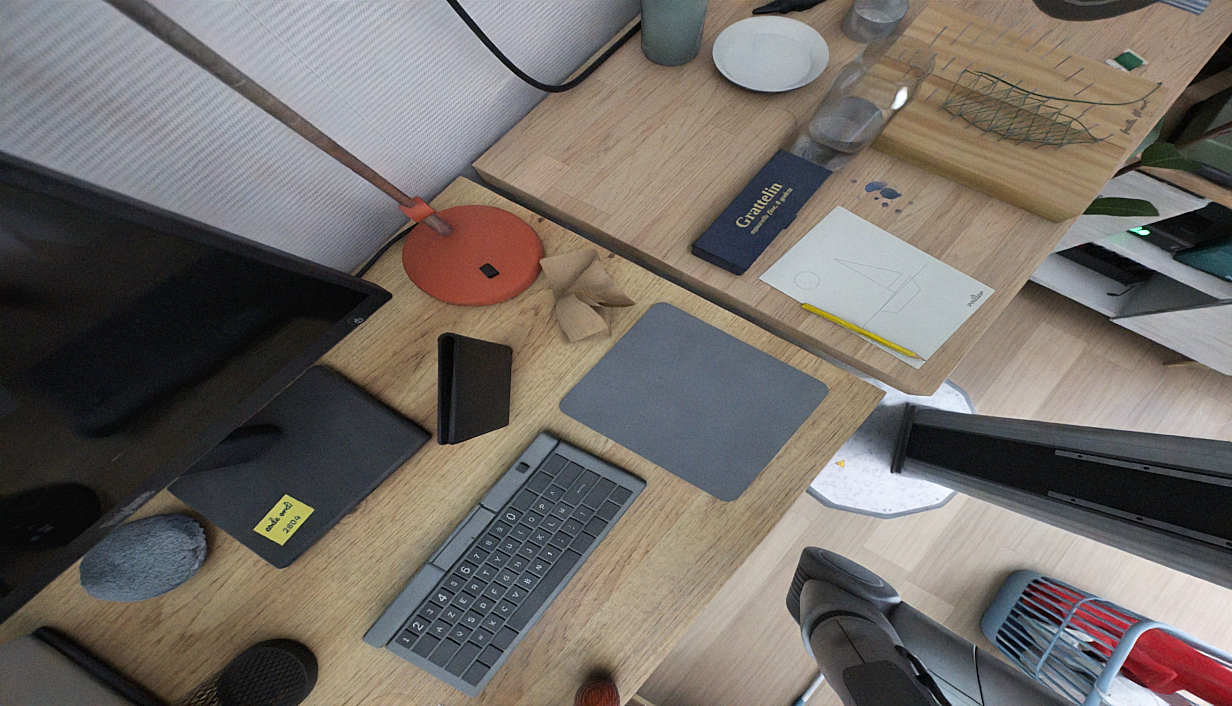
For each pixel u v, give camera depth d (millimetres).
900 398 769
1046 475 485
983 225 317
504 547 264
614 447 289
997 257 312
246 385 178
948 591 946
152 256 112
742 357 296
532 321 305
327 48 203
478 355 237
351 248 308
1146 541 379
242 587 275
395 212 316
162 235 110
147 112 171
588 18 323
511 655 267
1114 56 342
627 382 293
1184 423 1009
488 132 330
